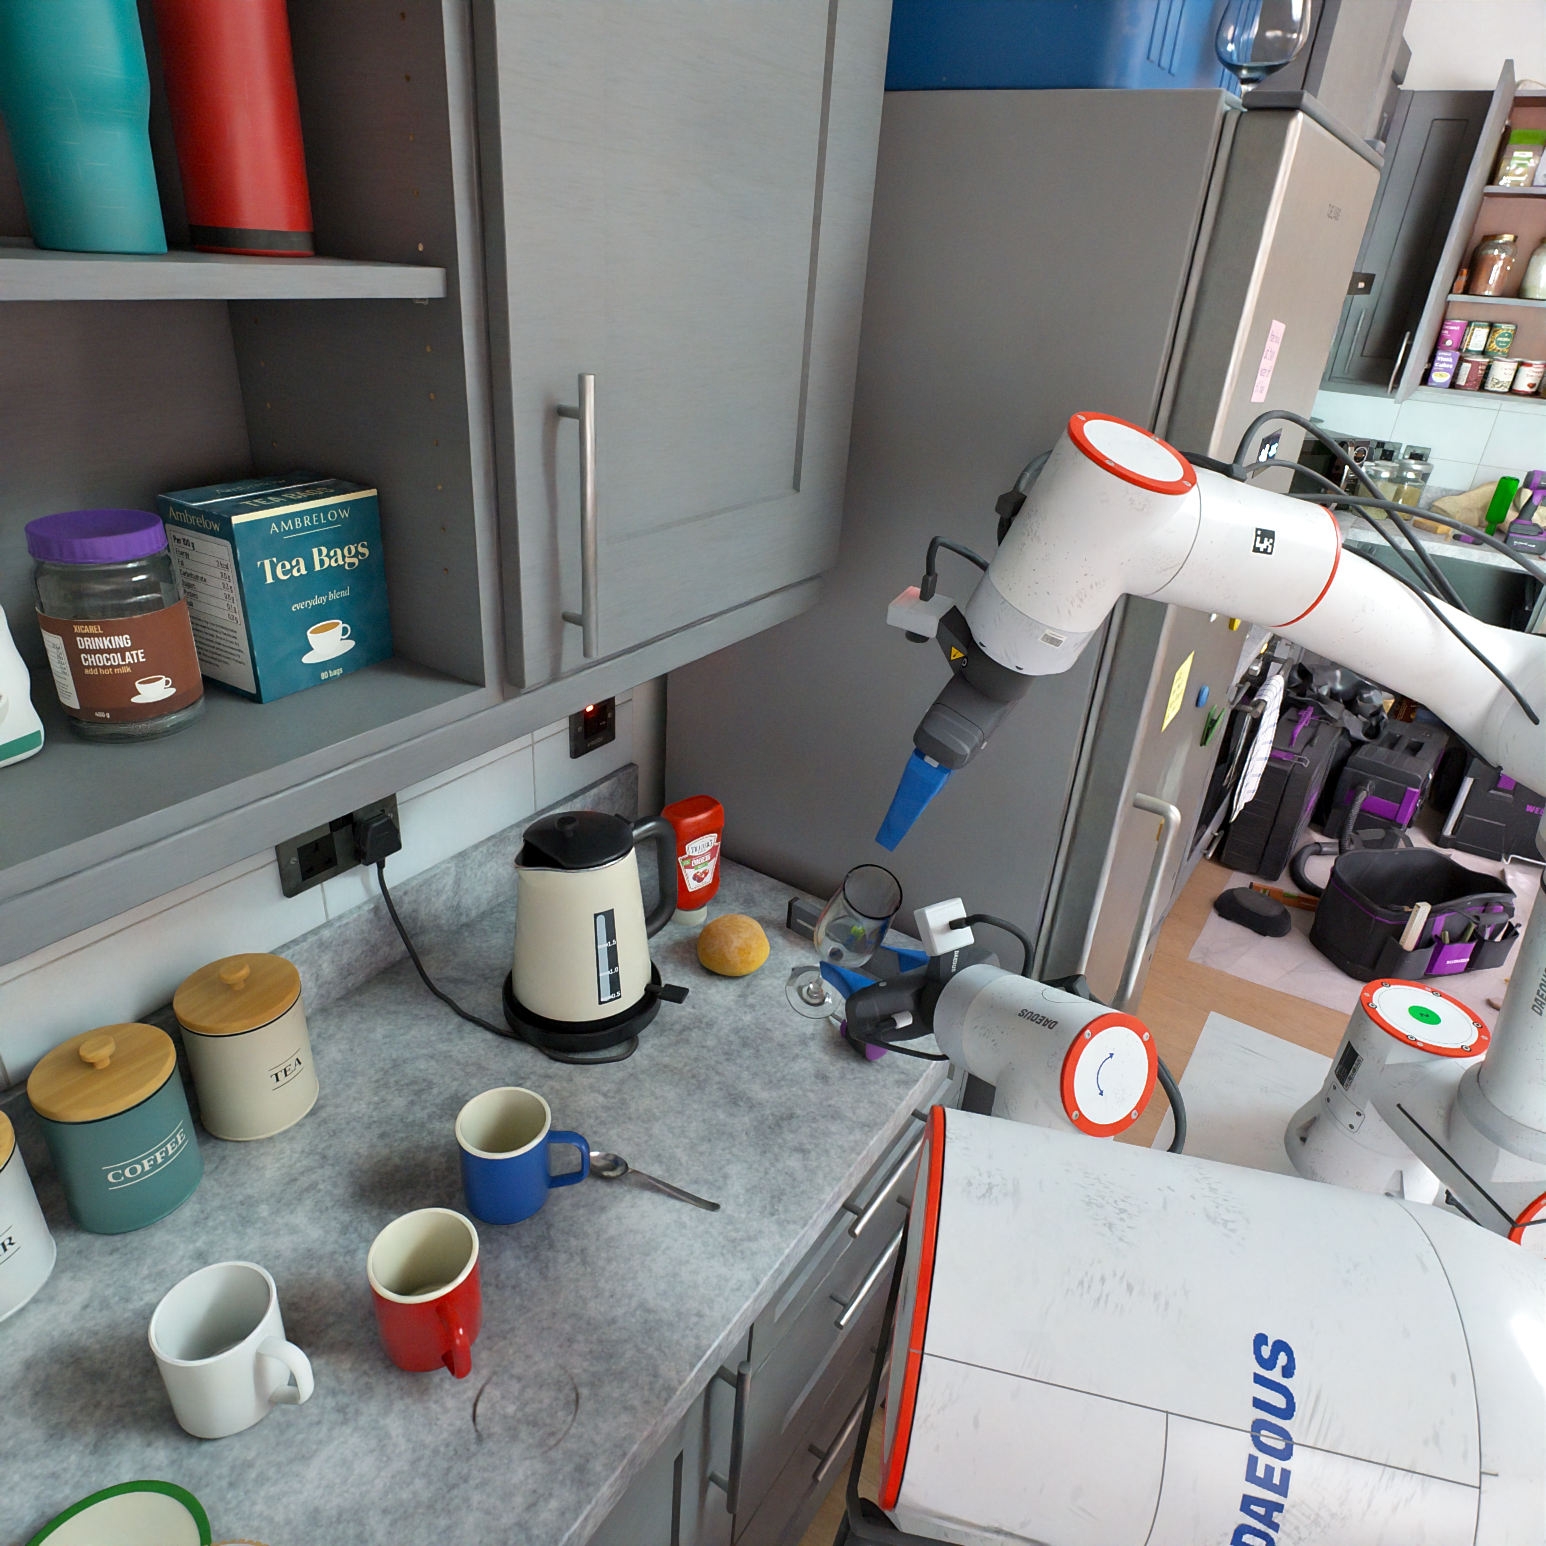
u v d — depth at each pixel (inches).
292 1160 38.48
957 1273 11.12
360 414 31.26
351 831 44.45
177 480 33.40
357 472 32.29
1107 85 37.50
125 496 32.25
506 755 51.63
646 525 35.57
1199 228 37.43
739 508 39.48
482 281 27.73
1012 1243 11.28
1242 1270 11.08
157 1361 28.34
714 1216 37.45
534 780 53.96
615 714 57.89
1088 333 39.85
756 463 39.92
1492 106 115.47
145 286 21.47
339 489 31.16
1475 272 141.35
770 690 54.67
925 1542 10.99
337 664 32.17
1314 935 116.59
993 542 44.91
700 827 50.31
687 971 49.74
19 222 27.93
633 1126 40.96
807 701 53.55
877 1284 52.34
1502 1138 35.23
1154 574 23.86
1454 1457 10.09
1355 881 118.06
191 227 26.45
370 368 30.29
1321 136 37.21
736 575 40.62
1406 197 140.33
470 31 25.26
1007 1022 27.29
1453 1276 11.11
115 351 30.79
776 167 35.53
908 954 35.44
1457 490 157.97
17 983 34.97
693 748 59.28
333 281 24.79
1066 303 39.92
